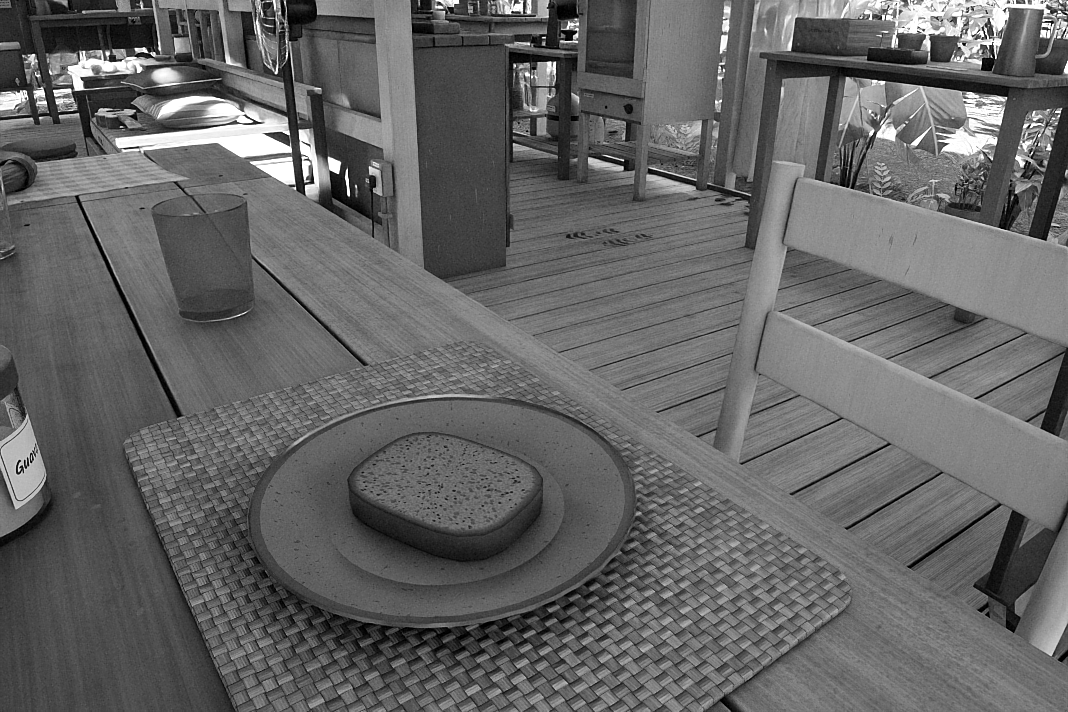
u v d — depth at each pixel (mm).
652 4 3599
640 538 383
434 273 2869
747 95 3894
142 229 883
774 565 365
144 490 413
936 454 656
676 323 2537
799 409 2020
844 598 344
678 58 3807
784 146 3794
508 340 607
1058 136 2543
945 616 339
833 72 3174
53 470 435
